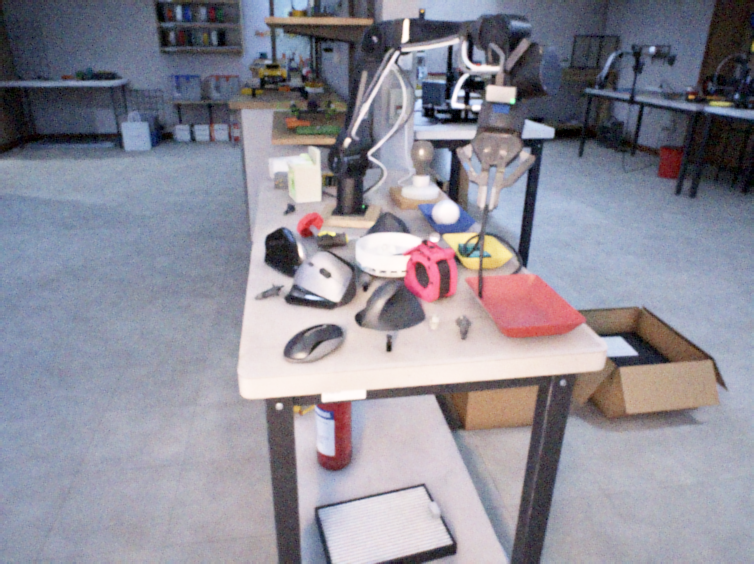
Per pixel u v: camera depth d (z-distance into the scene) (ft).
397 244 3.549
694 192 15.520
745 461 5.672
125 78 22.212
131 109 22.698
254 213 10.002
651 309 8.936
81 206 13.897
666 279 10.098
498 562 3.690
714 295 9.477
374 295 2.675
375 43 3.447
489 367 2.445
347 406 4.269
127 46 21.776
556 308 2.797
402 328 2.665
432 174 14.827
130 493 5.156
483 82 7.134
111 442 5.804
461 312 2.850
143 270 10.121
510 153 2.908
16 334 7.875
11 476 5.325
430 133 6.940
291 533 2.777
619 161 20.354
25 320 8.269
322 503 4.143
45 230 12.134
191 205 14.114
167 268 10.226
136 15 21.407
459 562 3.687
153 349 7.557
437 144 7.136
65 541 4.647
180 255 10.849
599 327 7.474
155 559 4.504
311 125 7.643
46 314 8.459
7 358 7.283
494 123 2.849
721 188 16.720
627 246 11.728
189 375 6.987
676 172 17.691
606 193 15.907
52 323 8.196
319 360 2.402
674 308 8.982
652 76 21.476
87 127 22.697
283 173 5.103
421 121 7.699
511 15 2.822
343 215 4.194
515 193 15.735
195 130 22.753
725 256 11.260
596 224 13.135
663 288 9.719
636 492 5.261
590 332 2.672
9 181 16.208
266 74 10.899
